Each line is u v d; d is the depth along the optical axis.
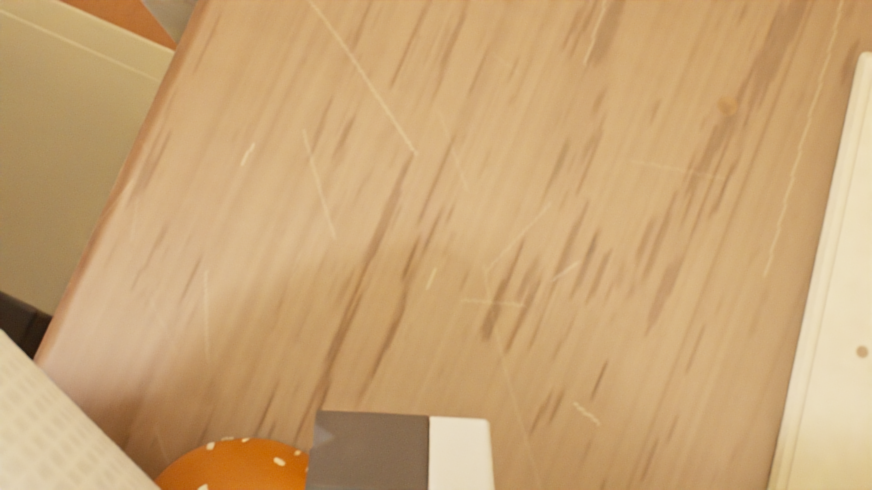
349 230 0.220
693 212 0.216
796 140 0.217
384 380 0.215
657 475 0.209
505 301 0.216
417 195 0.220
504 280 0.216
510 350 0.214
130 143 0.835
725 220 0.216
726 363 0.211
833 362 0.206
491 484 0.136
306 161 0.223
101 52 0.860
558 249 0.217
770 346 0.211
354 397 0.215
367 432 0.143
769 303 0.213
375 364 0.215
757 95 0.219
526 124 0.221
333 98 0.225
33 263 0.824
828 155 0.216
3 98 0.847
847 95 0.218
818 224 0.214
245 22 0.228
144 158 0.225
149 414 0.217
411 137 0.222
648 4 0.224
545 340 0.214
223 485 0.189
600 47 0.223
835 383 0.206
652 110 0.220
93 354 0.219
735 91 0.220
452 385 0.214
